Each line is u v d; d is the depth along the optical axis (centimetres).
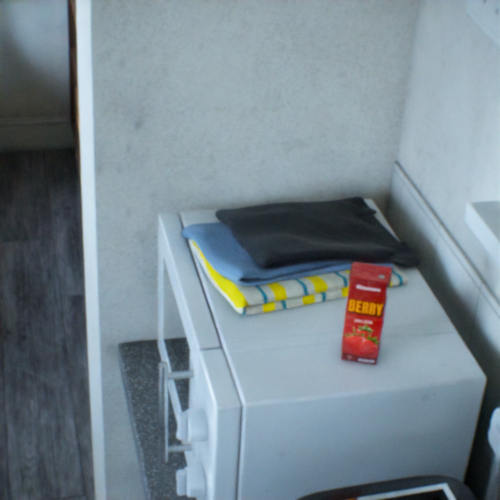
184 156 156.0
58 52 412.1
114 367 173.7
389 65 155.2
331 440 124.9
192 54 147.7
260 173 160.3
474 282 137.5
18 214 385.3
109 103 148.9
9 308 334.3
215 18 145.6
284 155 159.5
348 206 155.8
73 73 413.1
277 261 137.3
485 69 131.0
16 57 409.3
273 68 151.5
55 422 289.3
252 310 133.7
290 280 137.6
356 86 155.9
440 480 119.8
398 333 132.1
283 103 154.9
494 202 103.5
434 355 128.5
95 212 157.7
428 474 131.9
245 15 146.3
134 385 161.7
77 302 339.2
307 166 161.4
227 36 147.4
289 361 126.1
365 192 166.2
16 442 281.4
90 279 182.1
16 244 367.4
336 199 165.7
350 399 122.1
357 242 147.0
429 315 135.8
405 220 160.8
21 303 337.1
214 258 140.0
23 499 263.5
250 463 124.1
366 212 156.7
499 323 130.9
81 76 168.6
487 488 137.6
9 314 331.6
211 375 123.4
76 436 284.9
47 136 428.2
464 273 140.5
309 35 150.0
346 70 154.2
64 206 391.9
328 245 141.8
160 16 143.7
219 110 153.2
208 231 144.6
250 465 124.2
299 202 154.4
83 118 170.4
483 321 135.5
